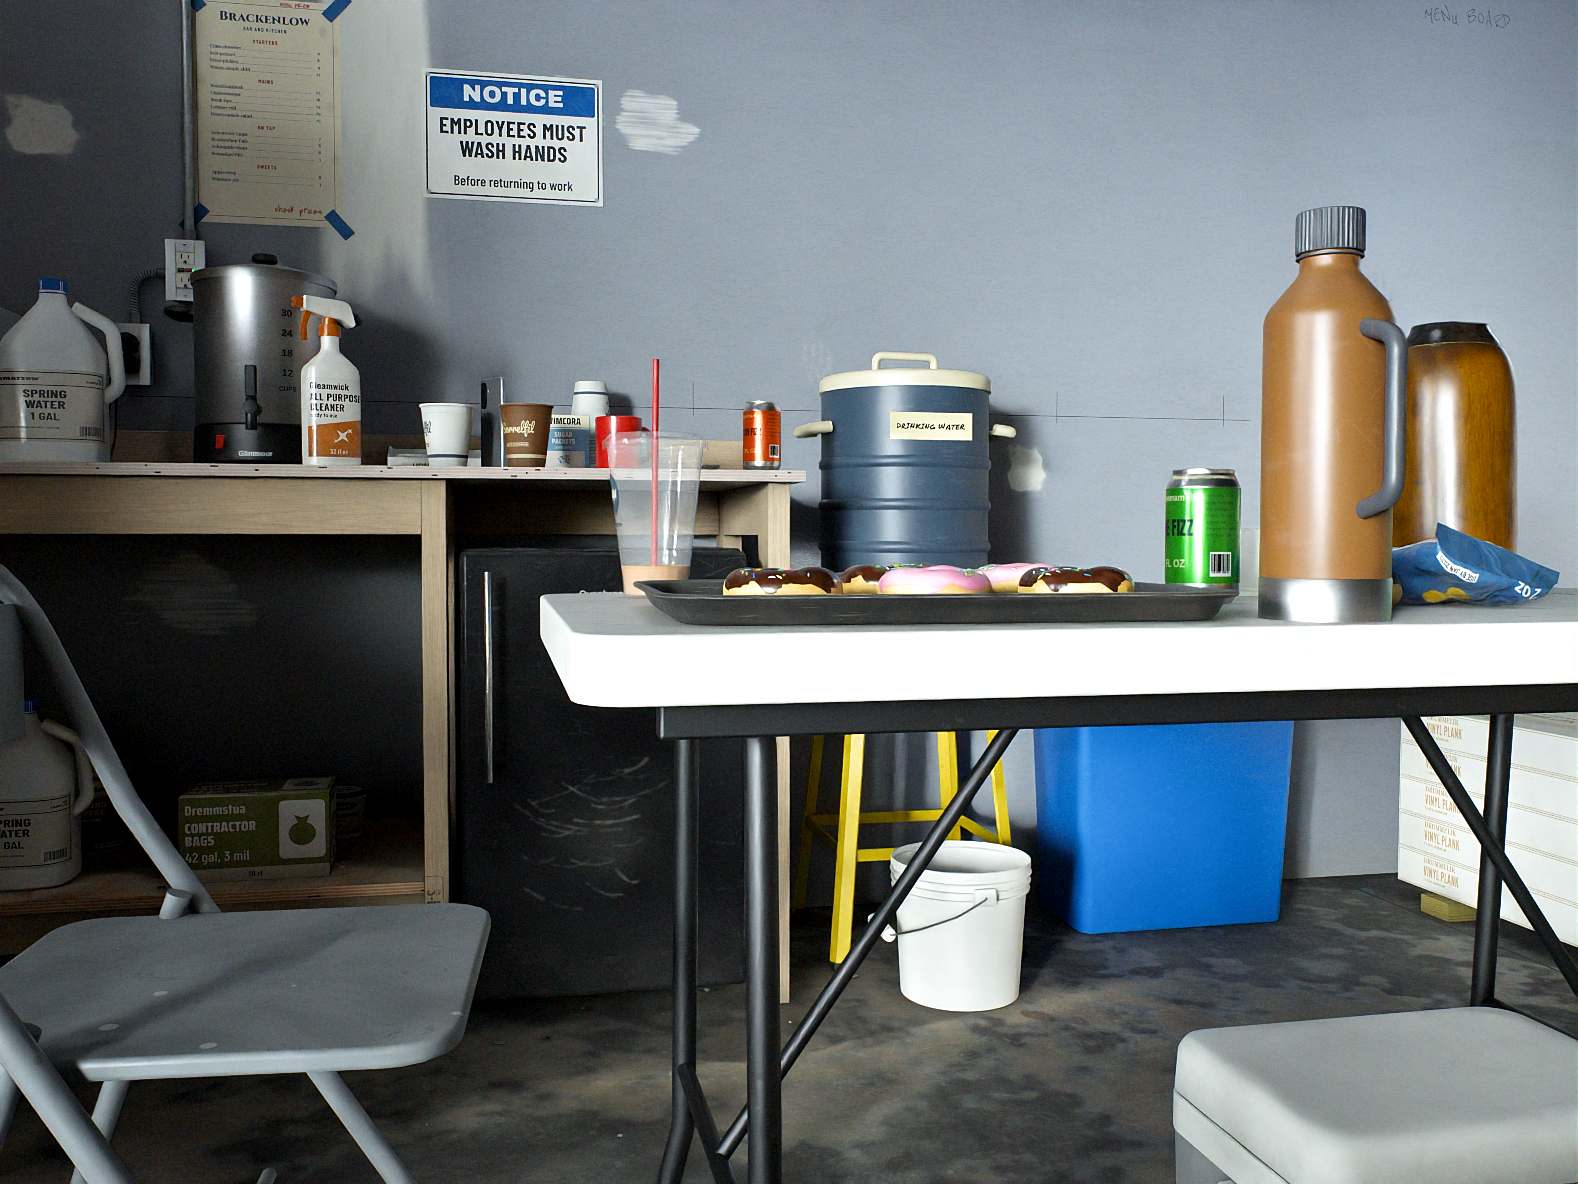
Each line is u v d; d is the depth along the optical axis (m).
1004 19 2.916
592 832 2.213
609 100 2.744
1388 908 2.899
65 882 2.156
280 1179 1.672
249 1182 1.664
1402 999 2.329
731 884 2.266
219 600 2.623
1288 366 0.974
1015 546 2.970
